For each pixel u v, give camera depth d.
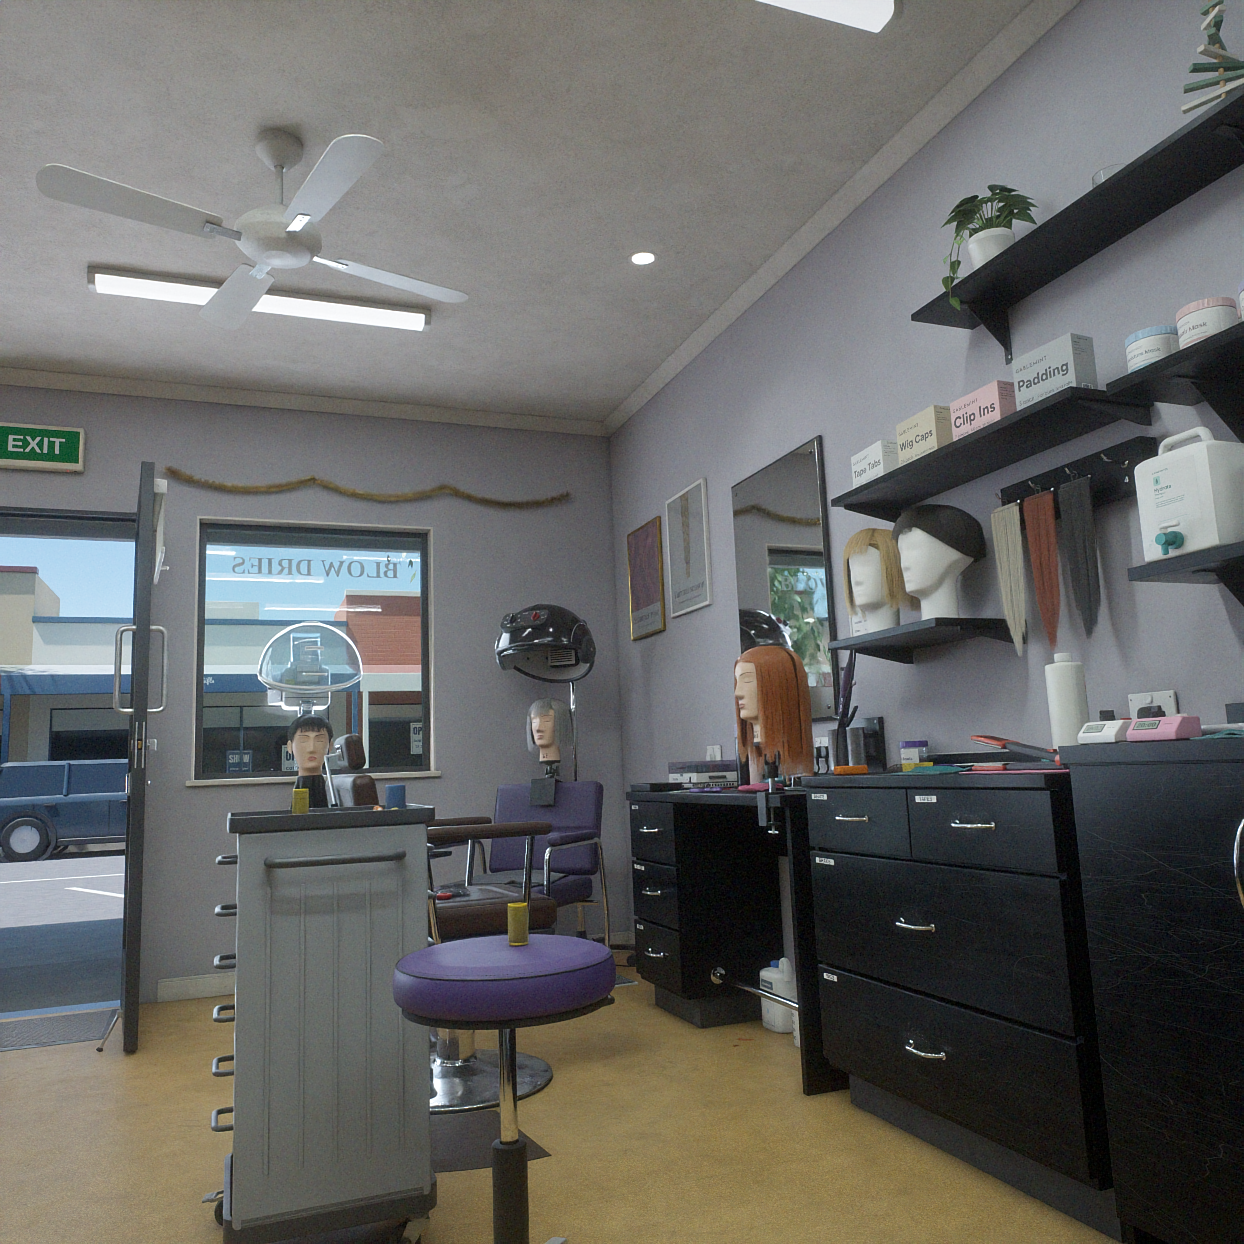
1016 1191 2.045
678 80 2.657
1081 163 2.345
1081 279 2.340
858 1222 1.936
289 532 4.738
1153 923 1.631
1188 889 1.572
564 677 4.668
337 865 1.898
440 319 3.995
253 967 1.820
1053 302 2.420
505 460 5.085
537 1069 2.932
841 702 3.091
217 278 3.600
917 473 2.586
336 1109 1.831
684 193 3.183
